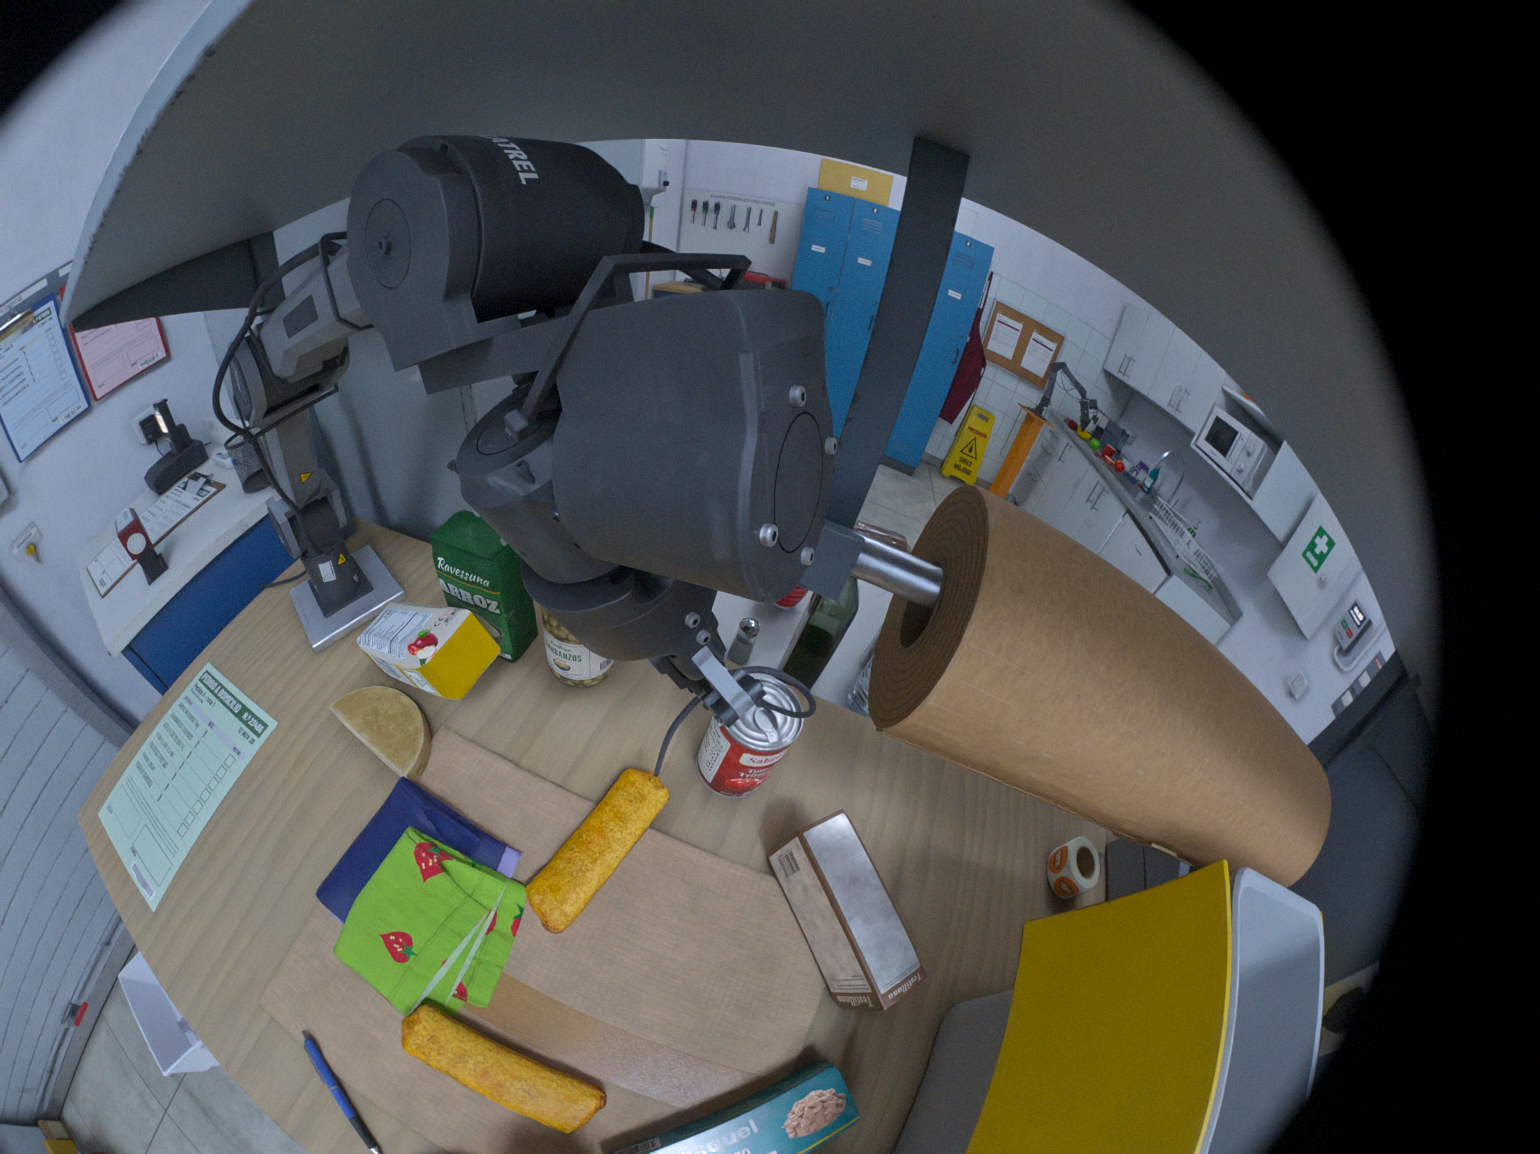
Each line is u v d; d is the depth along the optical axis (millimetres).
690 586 173
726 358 67
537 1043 281
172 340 601
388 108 82
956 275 1698
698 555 93
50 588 516
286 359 188
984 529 153
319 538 481
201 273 256
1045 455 2277
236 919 304
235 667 496
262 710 459
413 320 90
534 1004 303
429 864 347
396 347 101
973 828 406
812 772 455
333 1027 260
